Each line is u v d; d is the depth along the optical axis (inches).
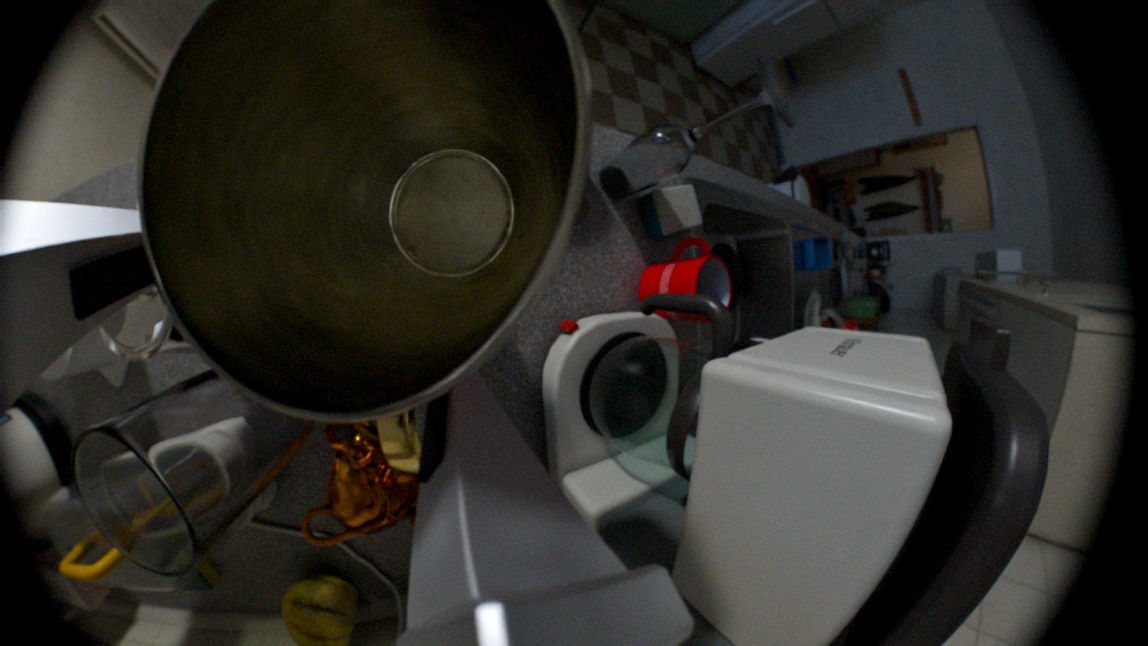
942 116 30.34
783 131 85.55
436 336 3.07
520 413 11.62
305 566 7.47
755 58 55.00
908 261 55.07
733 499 3.85
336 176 2.89
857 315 35.45
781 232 23.21
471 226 4.40
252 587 6.00
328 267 2.94
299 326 2.06
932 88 29.17
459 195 4.21
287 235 2.31
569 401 10.64
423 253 4.42
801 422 2.88
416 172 3.97
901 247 56.51
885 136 50.43
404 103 2.77
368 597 8.73
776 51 49.77
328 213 2.97
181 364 5.32
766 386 3.41
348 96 2.16
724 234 27.25
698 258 11.10
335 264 3.07
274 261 2.08
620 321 11.38
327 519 8.11
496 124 3.25
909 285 55.98
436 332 3.22
